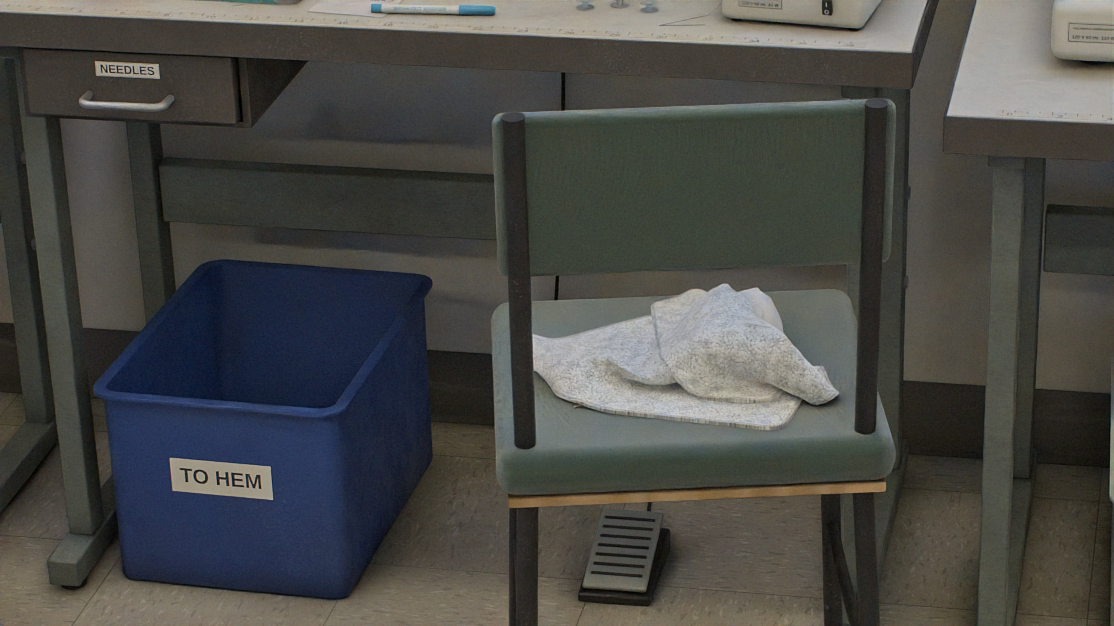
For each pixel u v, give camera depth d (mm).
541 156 2753
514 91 3849
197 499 3611
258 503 3594
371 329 3910
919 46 3177
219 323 3950
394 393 3758
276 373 3971
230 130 3949
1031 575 3660
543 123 2736
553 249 2806
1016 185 3126
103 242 4060
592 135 2745
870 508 2974
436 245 3968
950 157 3777
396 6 3248
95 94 3319
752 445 2919
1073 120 2981
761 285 3905
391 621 3586
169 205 3852
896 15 3220
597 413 2982
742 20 3214
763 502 3844
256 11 3271
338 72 3883
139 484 3620
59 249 3524
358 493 3641
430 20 3233
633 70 3180
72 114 3336
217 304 3938
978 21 3259
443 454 3984
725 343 2981
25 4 3308
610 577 3618
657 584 3656
